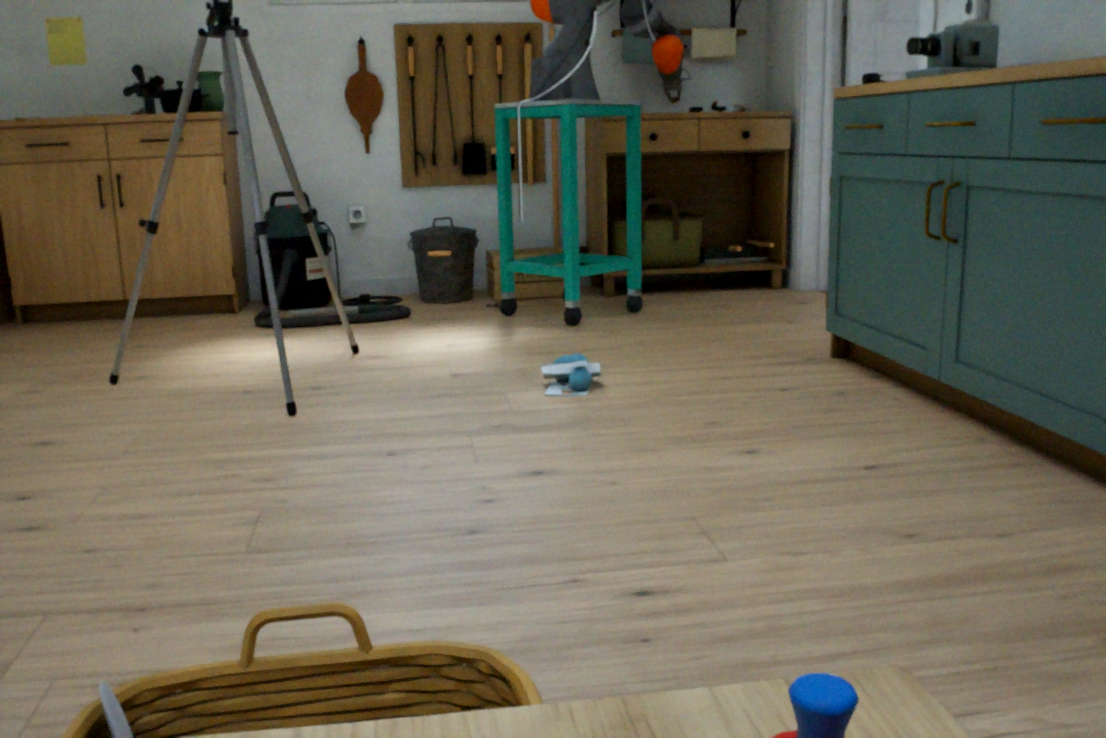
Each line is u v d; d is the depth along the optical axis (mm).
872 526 1660
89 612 1414
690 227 4150
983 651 1244
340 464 2060
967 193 2129
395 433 2272
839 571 1493
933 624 1320
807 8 3918
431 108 4212
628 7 3849
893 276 2490
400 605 1422
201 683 792
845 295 2776
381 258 4346
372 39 4131
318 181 4232
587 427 2282
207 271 3913
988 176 2039
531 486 1902
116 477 2008
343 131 4200
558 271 3515
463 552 1602
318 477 1982
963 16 2756
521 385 2689
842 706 200
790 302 3912
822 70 3985
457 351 3148
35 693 1198
